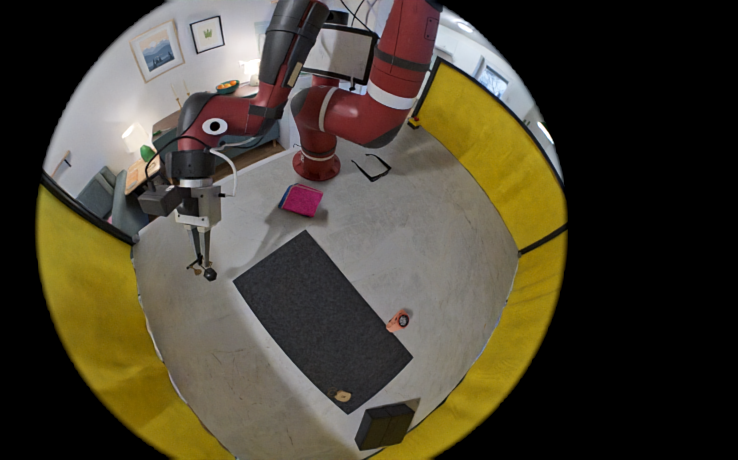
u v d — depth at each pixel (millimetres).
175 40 575
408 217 635
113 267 389
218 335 451
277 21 143
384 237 598
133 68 533
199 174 287
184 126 236
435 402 310
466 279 521
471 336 414
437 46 1656
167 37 502
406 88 209
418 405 321
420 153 815
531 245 442
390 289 521
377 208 647
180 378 364
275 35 164
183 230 595
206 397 346
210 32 688
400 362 410
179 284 510
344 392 369
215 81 1172
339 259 564
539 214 357
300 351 440
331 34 240
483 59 1022
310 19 139
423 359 407
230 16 630
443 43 1460
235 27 760
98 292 275
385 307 497
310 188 663
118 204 965
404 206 656
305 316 485
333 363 423
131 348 291
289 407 356
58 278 125
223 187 677
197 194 302
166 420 188
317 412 348
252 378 398
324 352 439
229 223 610
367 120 327
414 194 685
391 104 256
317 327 472
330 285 525
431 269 546
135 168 1160
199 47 769
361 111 323
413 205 660
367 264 557
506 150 466
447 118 743
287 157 747
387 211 643
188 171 272
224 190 671
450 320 458
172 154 246
